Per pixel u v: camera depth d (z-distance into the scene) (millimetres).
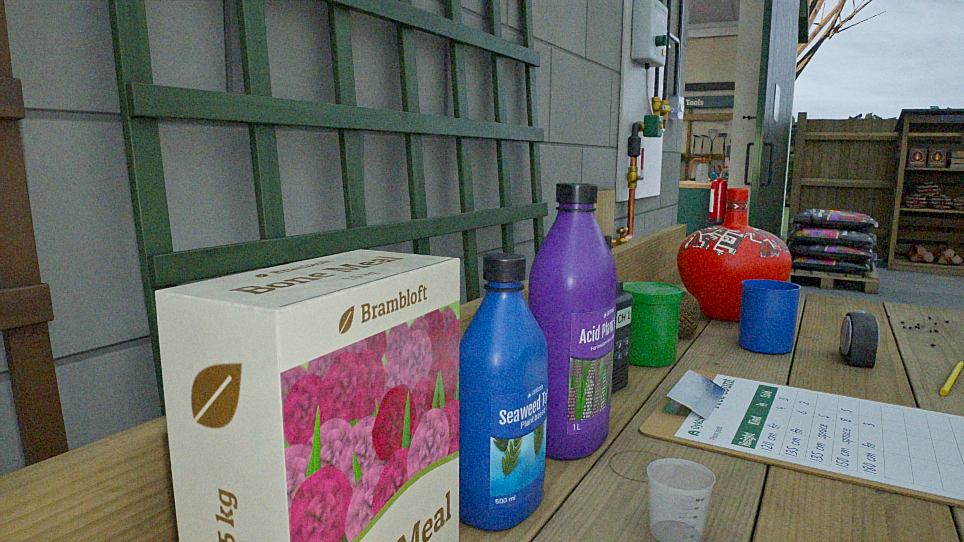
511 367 430
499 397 430
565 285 532
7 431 528
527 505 463
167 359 264
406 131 899
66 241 558
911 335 977
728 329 1006
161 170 583
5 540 249
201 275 610
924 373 797
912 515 470
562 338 540
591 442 567
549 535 448
